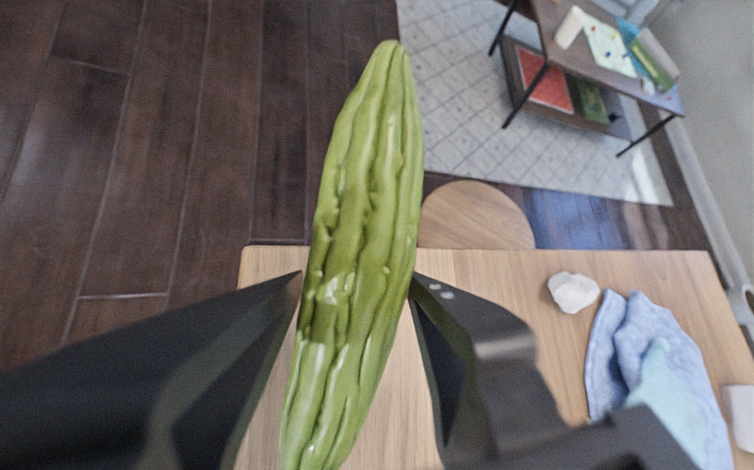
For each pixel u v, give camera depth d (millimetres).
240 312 78
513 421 67
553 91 1618
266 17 1122
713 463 337
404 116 104
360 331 107
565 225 1539
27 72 781
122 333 63
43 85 786
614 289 414
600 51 1404
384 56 103
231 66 1005
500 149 1485
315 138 1052
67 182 745
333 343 107
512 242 740
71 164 759
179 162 852
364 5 1370
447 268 299
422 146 112
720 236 2209
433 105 1364
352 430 125
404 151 104
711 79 2309
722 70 2252
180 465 73
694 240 2144
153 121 859
